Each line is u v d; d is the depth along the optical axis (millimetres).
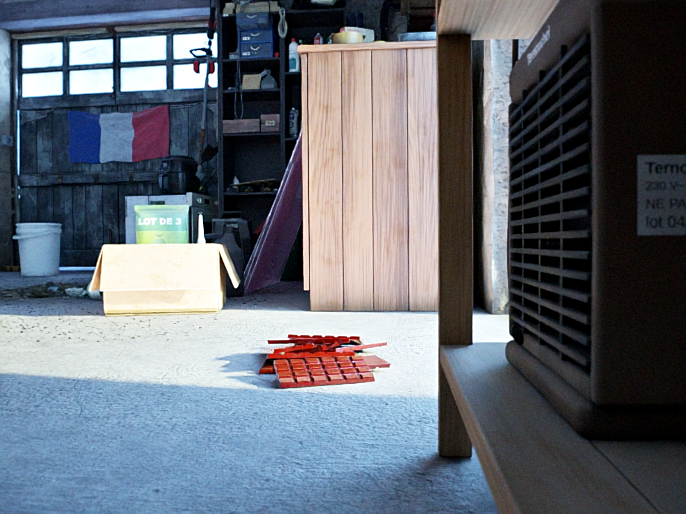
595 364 277
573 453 272
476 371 451
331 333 1370
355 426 676
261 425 682
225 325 1516
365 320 1593
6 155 4740
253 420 701
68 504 470
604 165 271
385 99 1764
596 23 271
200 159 4157
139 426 678
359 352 1131
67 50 4790
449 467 549
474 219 2021
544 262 380
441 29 544
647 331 272
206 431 660
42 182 4833
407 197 1778
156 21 4595
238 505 472
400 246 1776
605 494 227
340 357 941
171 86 4715
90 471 541
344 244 1791
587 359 289
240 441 626
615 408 285
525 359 409
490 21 523
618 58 269
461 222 563
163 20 4578
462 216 563
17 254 4845
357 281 1792
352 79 1771
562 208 329
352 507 467
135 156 4759
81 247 4853
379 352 1129
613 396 274
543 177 378
